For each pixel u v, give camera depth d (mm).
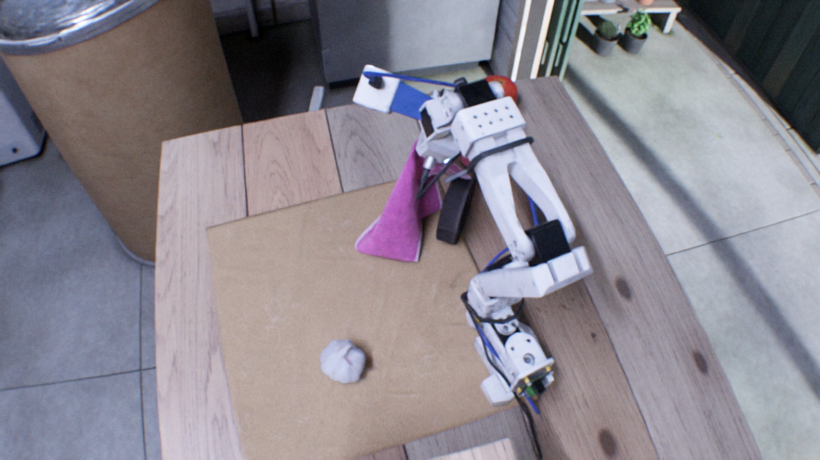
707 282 1595
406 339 615
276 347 605
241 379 580
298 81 2110
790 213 1773
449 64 2123
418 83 2109
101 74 972
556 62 1944
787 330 1487
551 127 826
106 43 927
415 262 677
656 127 2008
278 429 549
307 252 682
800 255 1660
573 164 781
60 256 1600
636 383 585
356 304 641
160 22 999
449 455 363
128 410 1317
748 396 1364
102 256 1607
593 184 759
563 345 614
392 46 1885
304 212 719
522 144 423
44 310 1478
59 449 1225
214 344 604
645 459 531
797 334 1477
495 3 1828
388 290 653
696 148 1949
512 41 1892
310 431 549
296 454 534
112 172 1202
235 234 696
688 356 603
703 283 1593
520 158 421
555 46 1866
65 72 931
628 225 718
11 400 1290
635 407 568
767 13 2064
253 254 678
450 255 684
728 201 1796
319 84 2099
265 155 779
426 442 547
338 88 2083
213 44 1233
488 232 707
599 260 684
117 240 1645
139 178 1243
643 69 2229
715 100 2135
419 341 614
